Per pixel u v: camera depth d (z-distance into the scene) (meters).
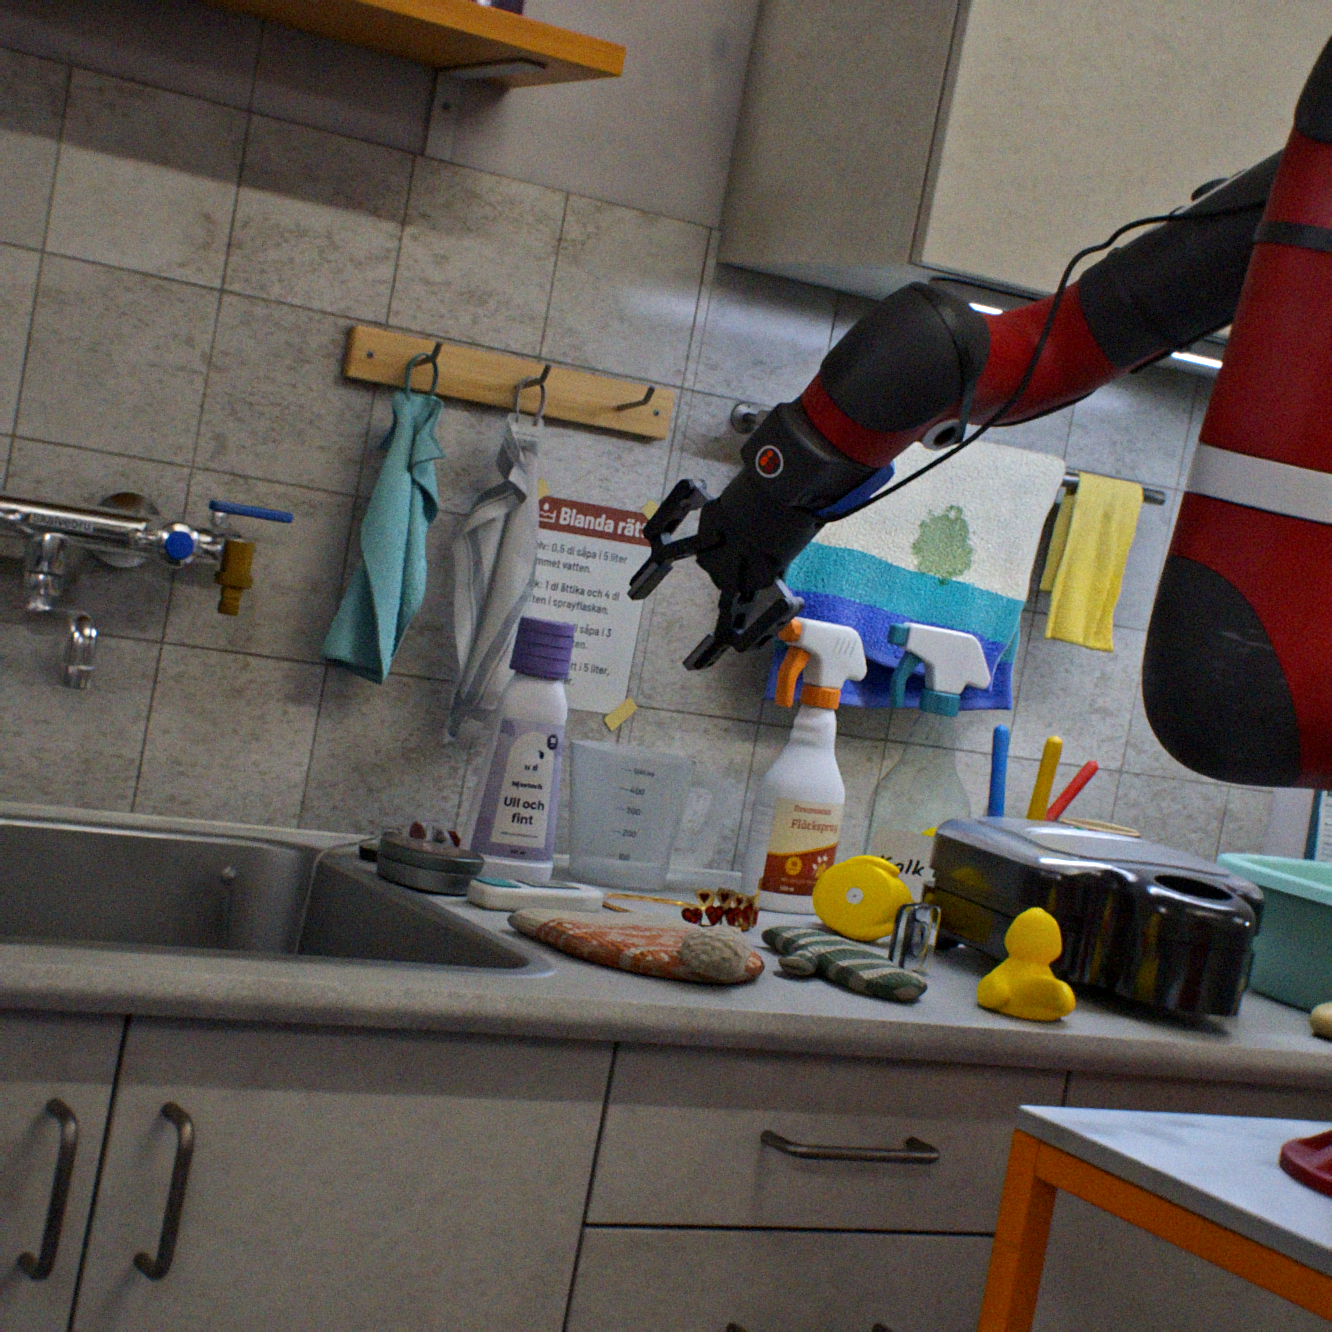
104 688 2.202
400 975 1.739
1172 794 2.790
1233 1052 2.063
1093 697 2.720
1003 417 1.963
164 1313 1.684
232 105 2.196
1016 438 2.626
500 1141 1.786
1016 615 2.559
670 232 2.403
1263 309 1.648
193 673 2.238
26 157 2.112
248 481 2.238
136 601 2.205
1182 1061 2.035
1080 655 2.704
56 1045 1.624
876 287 2.400
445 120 2.284
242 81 2.197
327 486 2.274
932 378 1.861
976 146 2.164
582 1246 1.831
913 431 1.896
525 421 2.310
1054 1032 1.976
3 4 2.096
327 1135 1.722
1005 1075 1.992
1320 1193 1.696
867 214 2.228
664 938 1.960
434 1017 1.714
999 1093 1.992
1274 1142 1.832
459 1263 1.783
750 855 2.339
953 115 2.148
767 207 2.366
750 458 1.909
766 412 2.403
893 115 2.214
